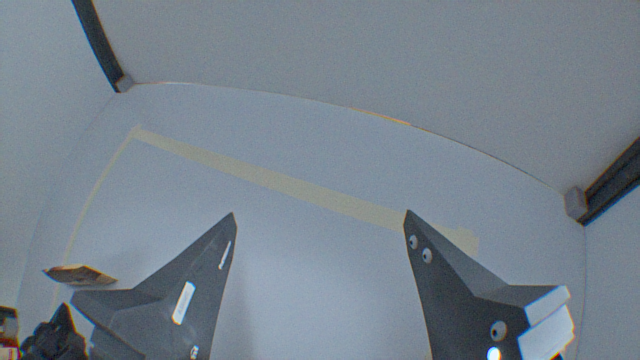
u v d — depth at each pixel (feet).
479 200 0.712
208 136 0.953
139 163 0.920
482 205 0.700
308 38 0.751
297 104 1.008
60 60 0.661
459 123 0.779
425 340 0.506
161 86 1.284
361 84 0.848
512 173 0.756
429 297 0.260
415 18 0.529
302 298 0.607
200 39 0.892
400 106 0.856
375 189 0.767
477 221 0.673
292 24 0.715
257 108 1.016
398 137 0.876
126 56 1.143
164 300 0.179
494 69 0.519
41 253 0.650
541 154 0.625
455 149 0.834
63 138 1.000
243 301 0.607
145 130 1.045
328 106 0.987
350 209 0.736
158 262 0.671
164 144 0.962
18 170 0.529
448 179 0.766
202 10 0.731
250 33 0.802
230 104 1.054
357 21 0.624
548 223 0.612
